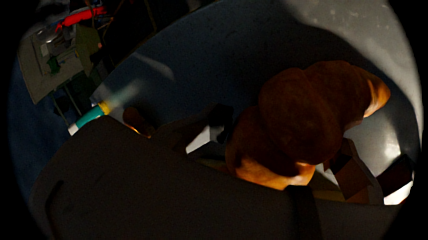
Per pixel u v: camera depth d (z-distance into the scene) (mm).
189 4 746
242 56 79
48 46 1224
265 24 60
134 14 1001
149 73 139
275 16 54
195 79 111
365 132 55
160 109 173
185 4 756
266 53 70
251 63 79
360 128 57
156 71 130
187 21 80
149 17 958
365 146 58
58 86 1737
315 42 51
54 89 1628
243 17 63
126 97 221
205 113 71
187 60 102
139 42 1226
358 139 61
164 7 834
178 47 98
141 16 985
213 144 158
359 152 64
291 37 57
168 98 148
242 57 80
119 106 284
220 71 94
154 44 108
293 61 64
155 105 174
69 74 1953
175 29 88
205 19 74
